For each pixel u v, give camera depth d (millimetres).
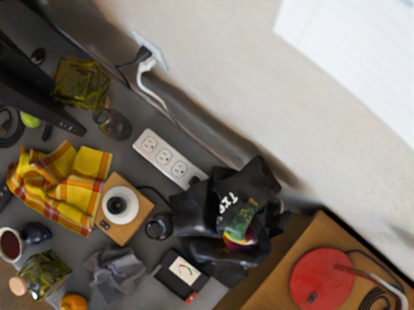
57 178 800
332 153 462
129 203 767
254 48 353
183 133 830
